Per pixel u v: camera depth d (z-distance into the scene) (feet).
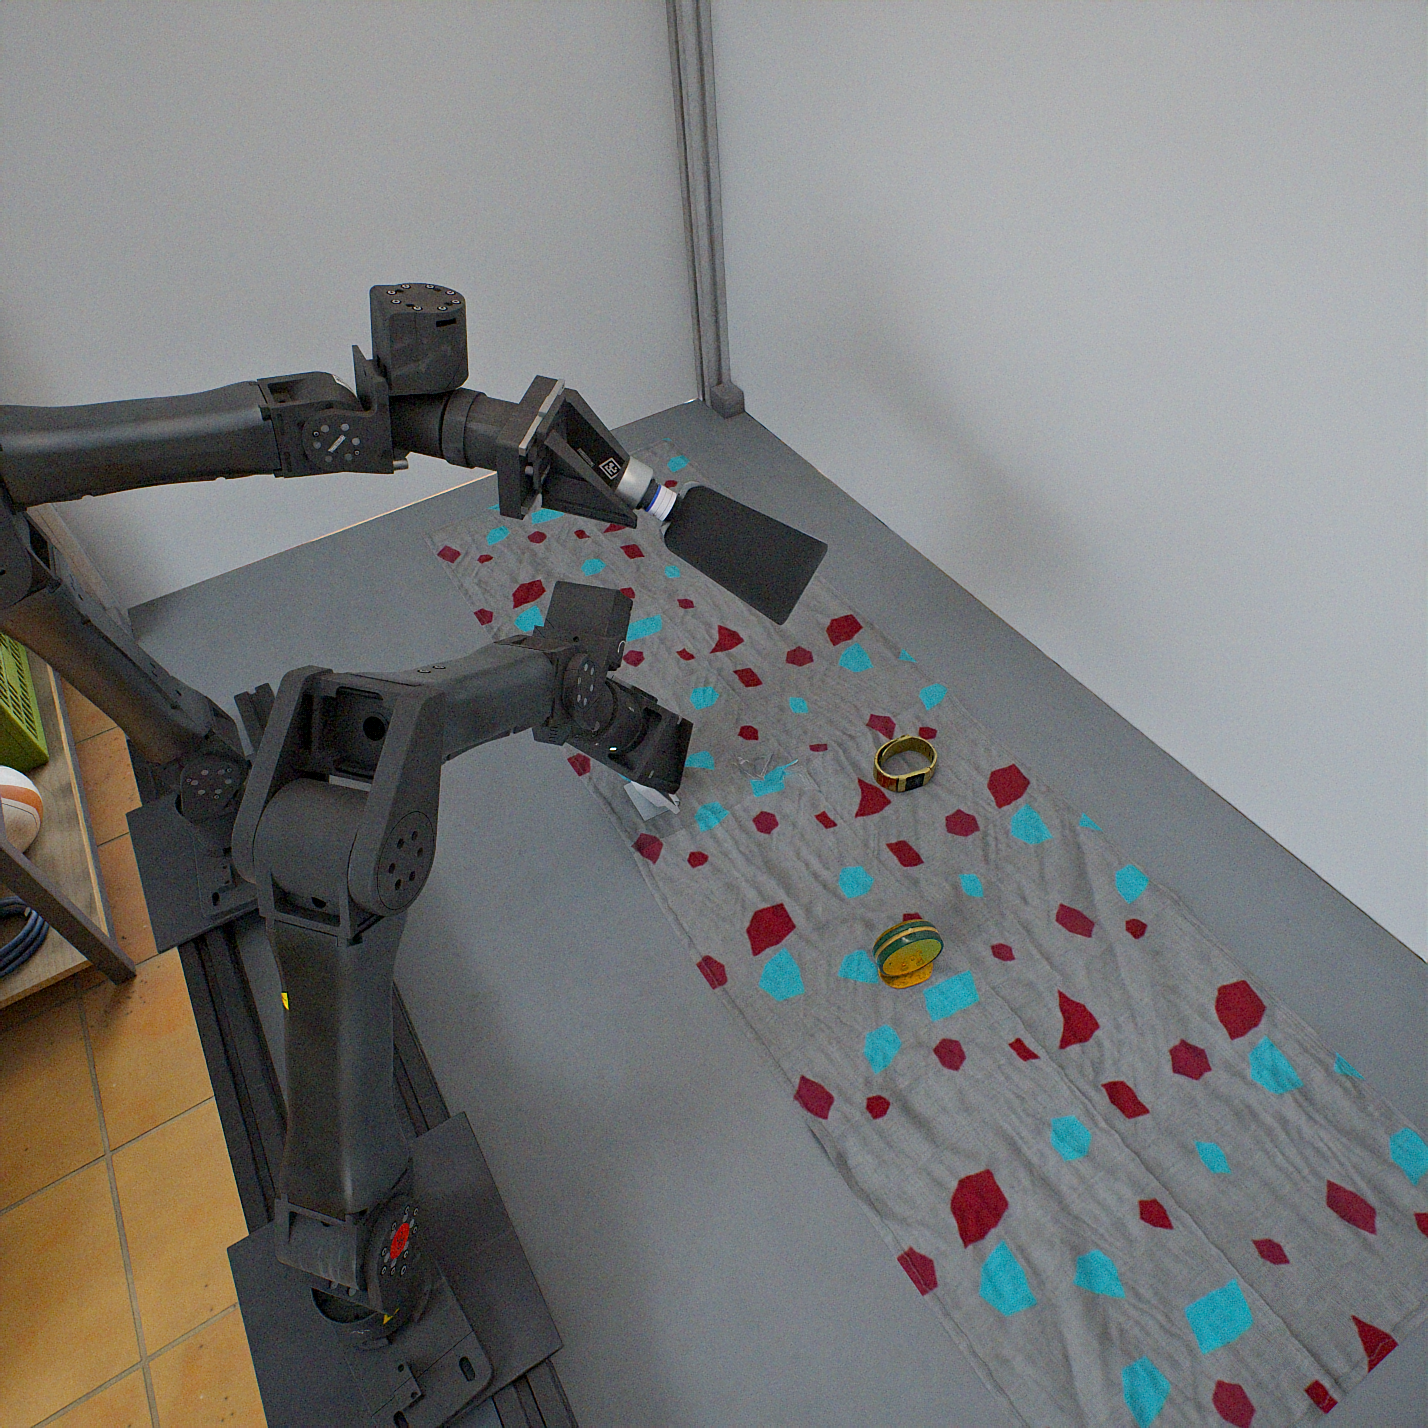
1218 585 2.894
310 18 3.309
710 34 3.890
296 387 2.406
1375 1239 2.360
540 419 2.490
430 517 4.561
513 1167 2.595
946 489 3.832
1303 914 2.946
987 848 3.163
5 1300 4.615
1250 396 2.548
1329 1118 2.551
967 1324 2.294
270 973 3.022
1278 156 2.236
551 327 4.454
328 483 4.365
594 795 3.406
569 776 3.474
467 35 3.576
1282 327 2.397
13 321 3.404
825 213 3.755
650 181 4.271
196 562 4.277
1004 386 3.314
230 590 4.289
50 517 3.735
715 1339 2.307
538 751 3.561
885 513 4.281
